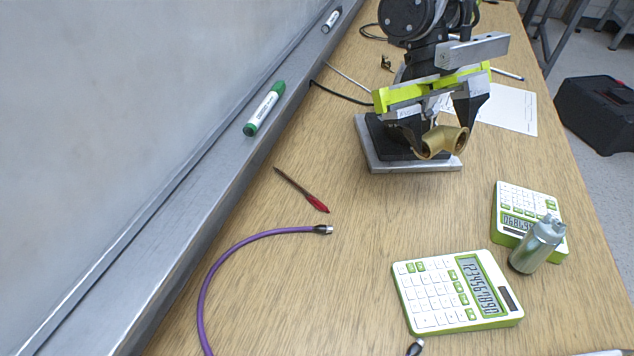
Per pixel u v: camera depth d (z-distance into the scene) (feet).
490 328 1.455
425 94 1.563
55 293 0.897
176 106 1.202
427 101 1.928
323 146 2.284
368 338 1.406
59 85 0.773
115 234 1.059
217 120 1.508
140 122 1.049
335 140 2.338
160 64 1.073
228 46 1.449
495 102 2.827
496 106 2.782
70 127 0.824
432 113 1.993
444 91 1.613
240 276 1.570
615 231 5.121
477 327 1.426
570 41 10.521
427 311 1.459
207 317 1.428
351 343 1.388
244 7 1.502
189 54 1.203
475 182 2.120
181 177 1.303
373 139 2.241
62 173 0.832
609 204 5.525
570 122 6.924
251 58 1.690
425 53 1.482
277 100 1.764
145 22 0.973
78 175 0.878
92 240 0.975
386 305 1.512
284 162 2.147
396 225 1.839
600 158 6.383
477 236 1.819
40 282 0.846
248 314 1.447
